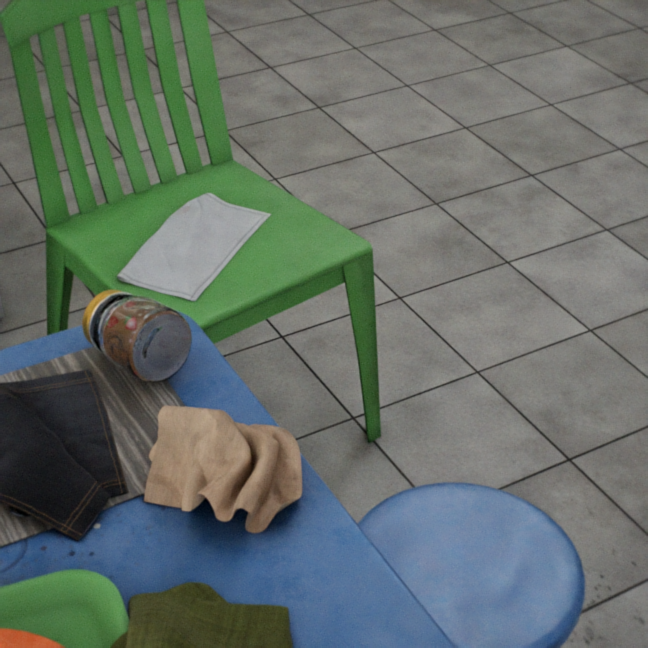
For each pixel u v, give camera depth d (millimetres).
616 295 2727
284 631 1021
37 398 1263
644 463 2289
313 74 3622
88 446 1205
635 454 2309
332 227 2122
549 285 2755
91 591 1041
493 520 1553
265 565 1090
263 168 3167
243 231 2106
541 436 2346
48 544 1107
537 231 2938
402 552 1508
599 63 3708
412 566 1490
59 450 1161
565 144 3291
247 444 1126
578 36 3868
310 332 2603
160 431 1178
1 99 3466
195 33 2186
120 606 1020
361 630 1033
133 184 2200
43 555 1096
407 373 2496
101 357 1323
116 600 1025
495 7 4050
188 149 2254
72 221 2127
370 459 2289
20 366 1312
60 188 2108
